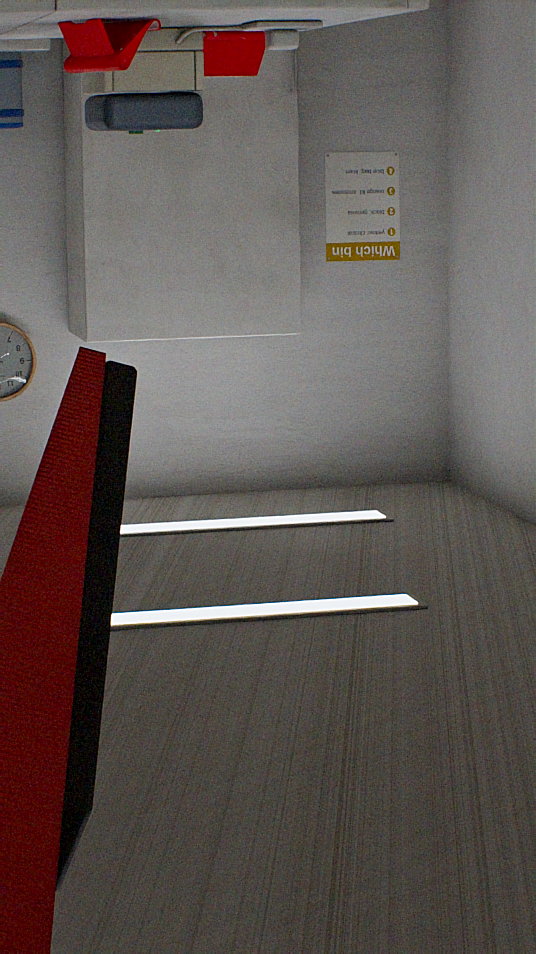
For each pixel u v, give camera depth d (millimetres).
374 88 8467
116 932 3940
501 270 8018
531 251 7687
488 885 4149
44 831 95
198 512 8177
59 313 8329
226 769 4941
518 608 6498
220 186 7896
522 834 4444
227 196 7908
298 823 4549
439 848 4372
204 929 3950
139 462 8488
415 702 5479
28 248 8264
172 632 6276
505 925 3936
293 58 7845
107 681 5737
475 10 8123
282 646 6088
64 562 109
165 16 2462
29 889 92
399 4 2372
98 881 4212
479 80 8131
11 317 8290
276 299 8007
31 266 8277
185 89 2761
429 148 8554
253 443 8578
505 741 5117
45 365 8348
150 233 7866
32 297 8296
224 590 6823
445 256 8636
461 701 5478
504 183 7926
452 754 5023
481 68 8099
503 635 6165
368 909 4037
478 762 4955
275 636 6207
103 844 4432
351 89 8448
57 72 8184
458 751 5045
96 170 7787
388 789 4770
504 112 7877
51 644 104
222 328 7979
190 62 2756
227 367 8508
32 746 99
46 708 101
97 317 7870
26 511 111
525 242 7743
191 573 7086
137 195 7834
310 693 5585
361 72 8446
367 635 6199
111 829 4527
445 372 8710
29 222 8249
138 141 7804
